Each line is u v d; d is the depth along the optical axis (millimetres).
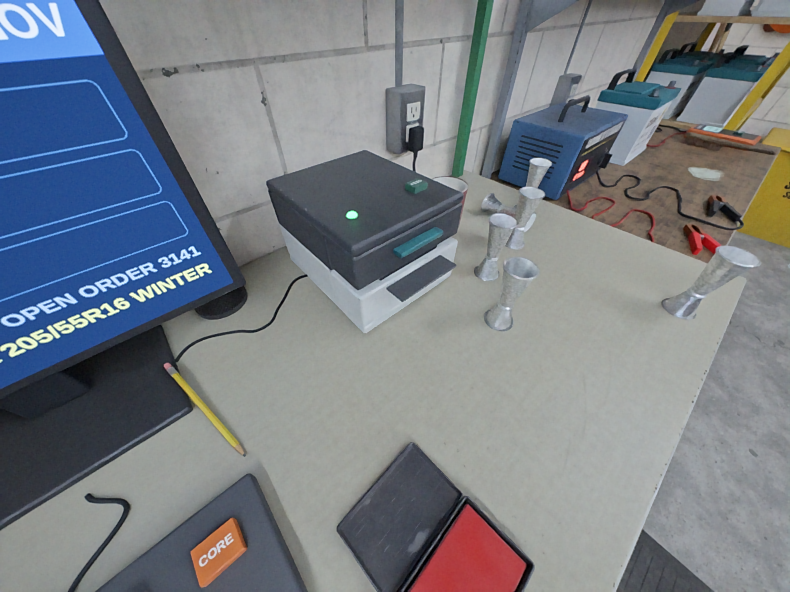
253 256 571
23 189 213
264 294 497
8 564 260
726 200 825
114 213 255
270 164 496
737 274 383
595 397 363
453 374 387
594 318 452
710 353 405
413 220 361
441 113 692
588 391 368
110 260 271
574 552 262
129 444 320
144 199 263
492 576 242
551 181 801
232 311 462
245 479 284
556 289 498
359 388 375
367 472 308
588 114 824
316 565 258
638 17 1079
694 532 964
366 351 414
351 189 414
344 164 478
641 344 417
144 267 293
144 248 284
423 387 375
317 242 391
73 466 304
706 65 1282
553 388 372
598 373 386
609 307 468
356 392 371
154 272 302
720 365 1397
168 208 279
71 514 285
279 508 287
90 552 265
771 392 1300
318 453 321
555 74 923
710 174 944
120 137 231
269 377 387
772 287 1765
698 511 1003
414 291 388
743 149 1084
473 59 627
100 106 215
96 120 218
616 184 892
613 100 936
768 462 1106
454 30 590
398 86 567
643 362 397
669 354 405
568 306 470
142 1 314
